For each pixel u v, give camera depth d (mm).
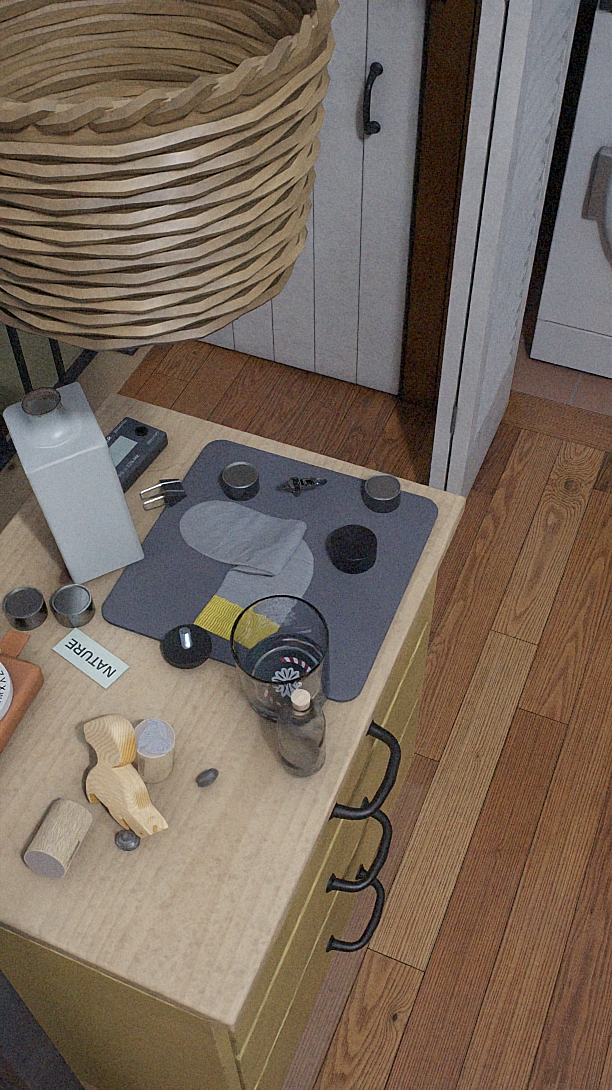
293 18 646
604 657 1767
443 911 1505
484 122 1369
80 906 845
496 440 2085
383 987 1442
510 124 1357
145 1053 1001
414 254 1883
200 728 944
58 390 965
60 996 964
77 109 511
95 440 924
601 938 1479
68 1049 1160
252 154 564
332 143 1787
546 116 1577
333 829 1063
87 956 821
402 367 2106
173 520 1090
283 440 2092
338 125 1758
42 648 999
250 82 536
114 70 736
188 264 607
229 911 841
